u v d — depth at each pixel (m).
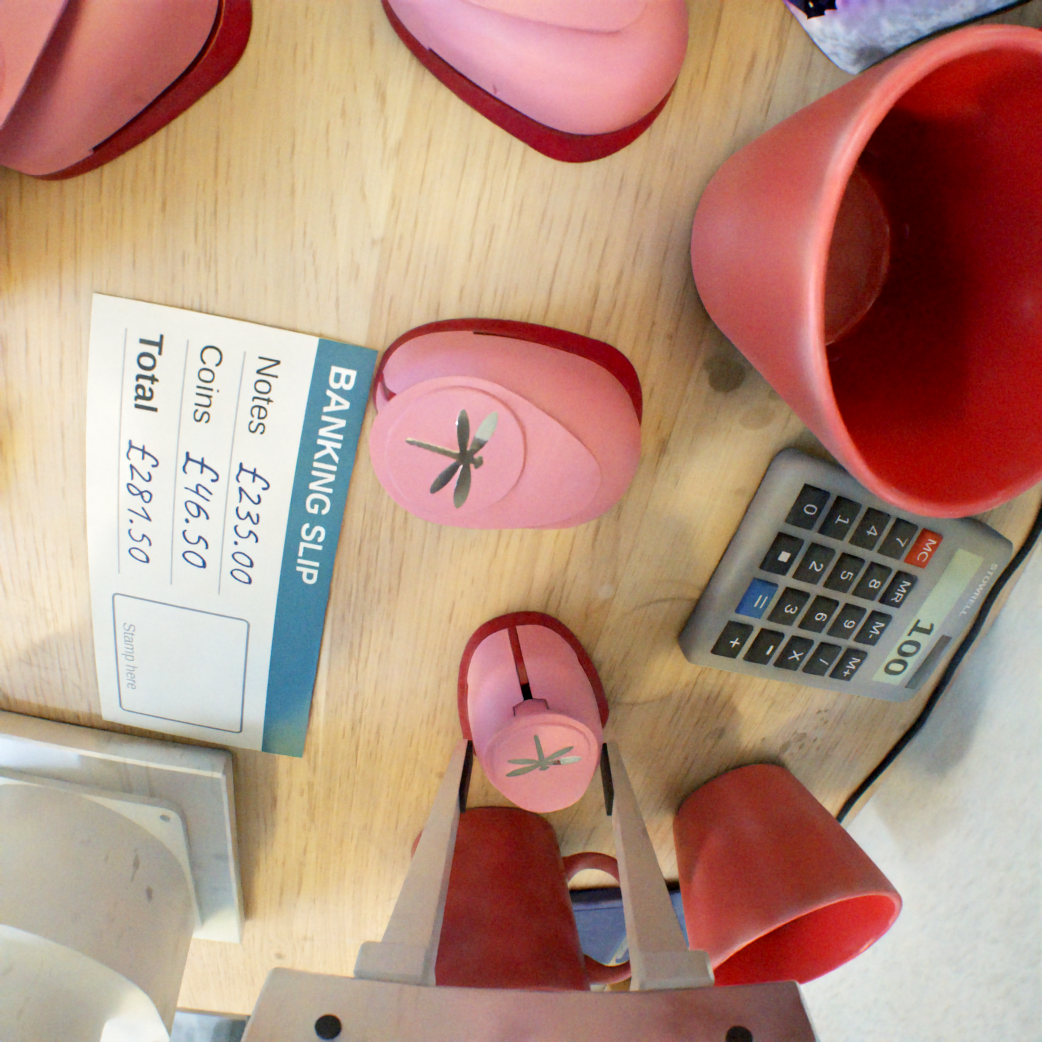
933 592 0.252
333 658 0.249
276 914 0.341
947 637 0.266
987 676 0.300
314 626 0.239
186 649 0.238
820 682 0.271
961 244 0.159
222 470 0.205
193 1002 0.404
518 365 0.169
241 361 0.189
